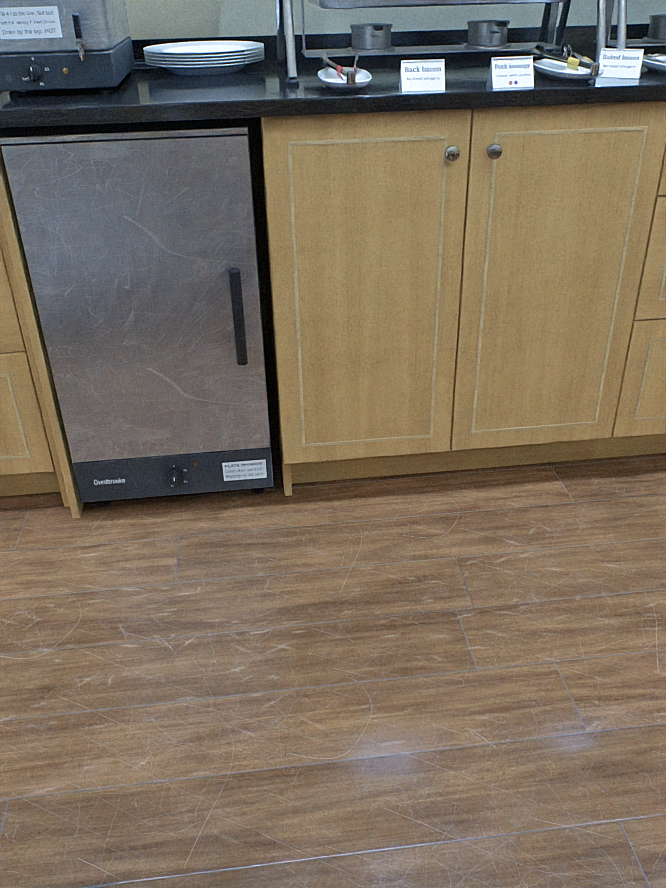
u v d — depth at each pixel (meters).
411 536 1.785
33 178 1.474
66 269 1.567
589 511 1.852
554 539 1.766
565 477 1.974
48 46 1.463
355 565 1.703
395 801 1.225
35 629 1.558
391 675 1.440
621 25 1.618
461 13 2.068
